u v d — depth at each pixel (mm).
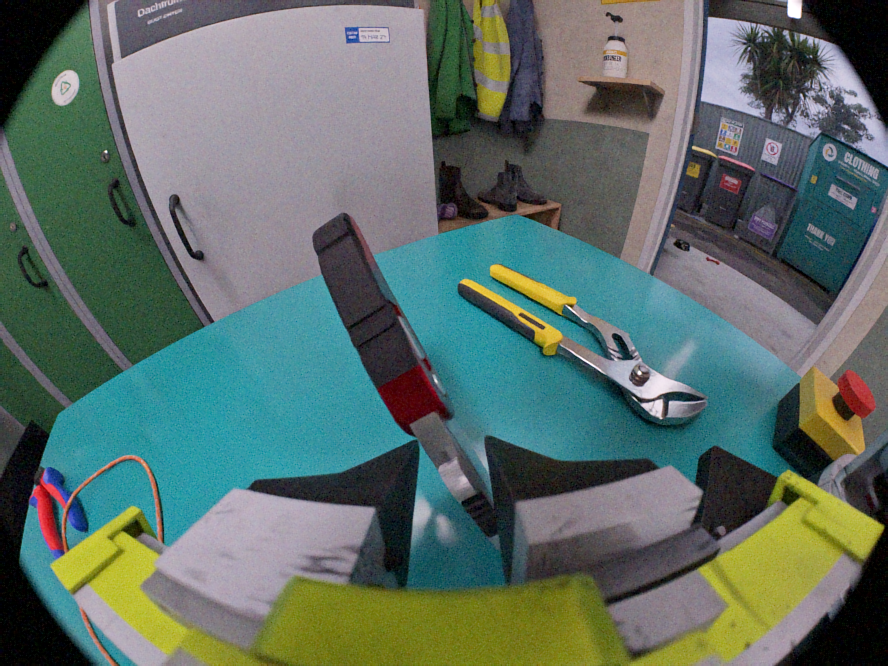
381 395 85
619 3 470
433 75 752
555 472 58
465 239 392
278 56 282
